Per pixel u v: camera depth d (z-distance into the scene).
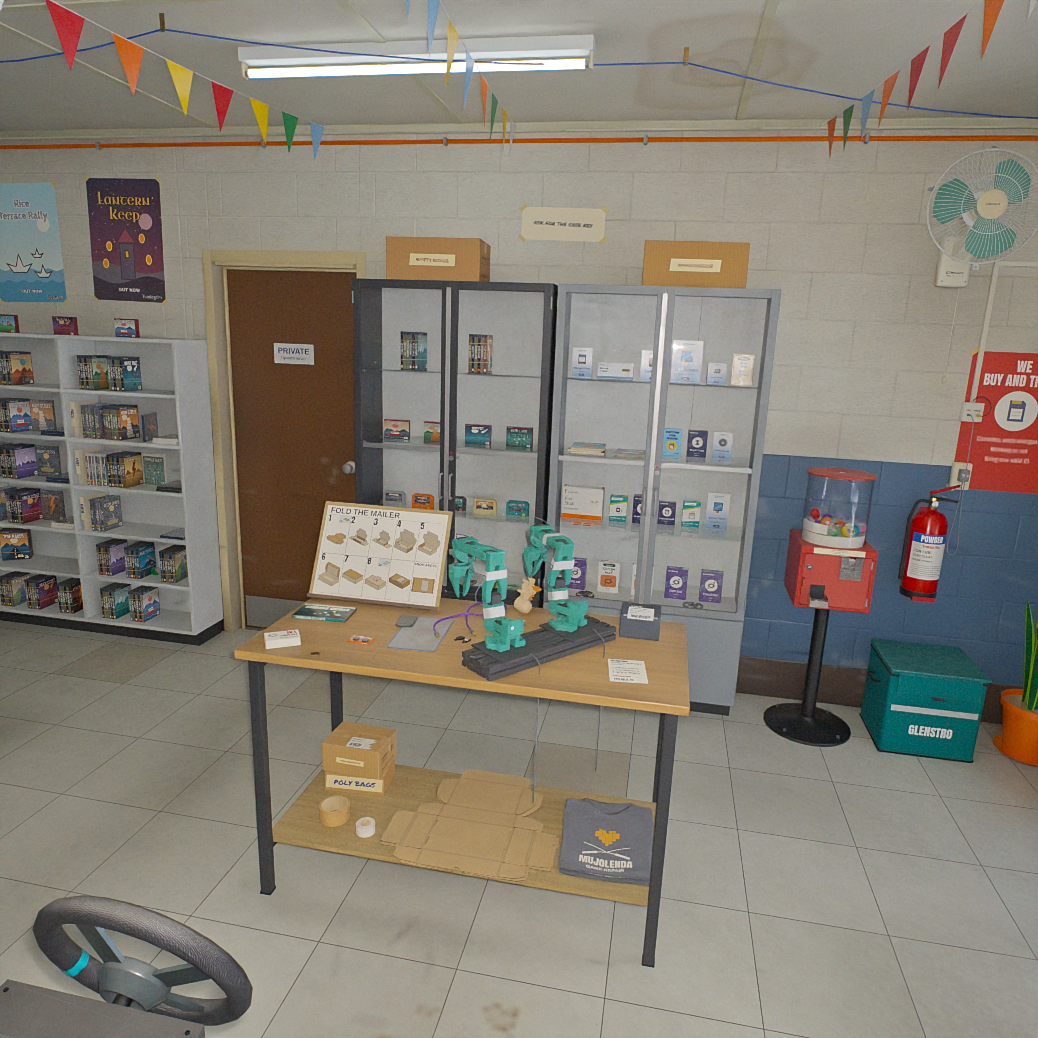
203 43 2.468
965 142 2.932
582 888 2.026
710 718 3.363
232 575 4.074
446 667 1.943
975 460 3.183
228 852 2.367
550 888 2.037
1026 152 2.900
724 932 2.123
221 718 3.187
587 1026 1.811
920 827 2.636
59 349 3.634
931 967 2.026
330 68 2.459
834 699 3.539
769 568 3.459
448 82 2.755
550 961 1.999
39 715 3.146
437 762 2.924
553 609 2.169
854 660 3.478
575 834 2.194
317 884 2.245
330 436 3.816
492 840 2.194
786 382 3.262
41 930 0.899
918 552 3.166
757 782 2.875
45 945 0.929
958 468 3.172
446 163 3.332
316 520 3.939
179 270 3.692
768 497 3.389
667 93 2.776
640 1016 1.844
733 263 2.948
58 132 3.620
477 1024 1.804
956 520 3.254
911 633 3.401
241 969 0.906
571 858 2.088
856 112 2.897
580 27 2.230
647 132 3.145
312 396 3.786
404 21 2.238
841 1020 1.853
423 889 2.243
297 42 2.431
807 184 3.073
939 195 2.771
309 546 3.982
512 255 3.366
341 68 2.452
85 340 3.791
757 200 3.123
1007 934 2.154
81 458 3.786
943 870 2.417
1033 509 3.184
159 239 3.674
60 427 3.890
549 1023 1.815
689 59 2.441
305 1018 1.800
